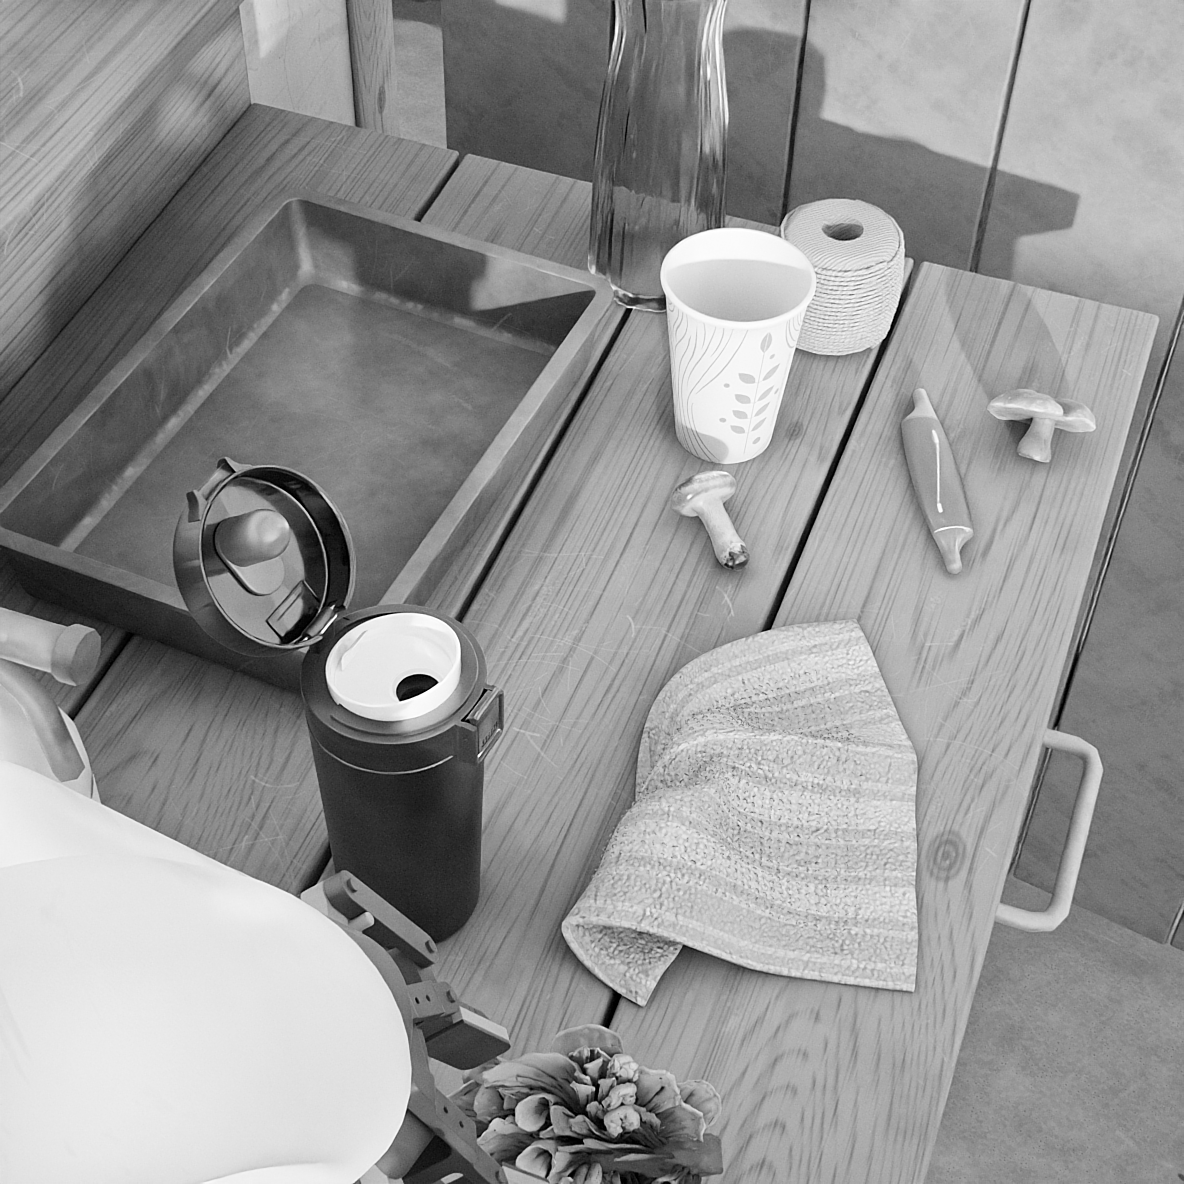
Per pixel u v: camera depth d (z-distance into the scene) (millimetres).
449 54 1570
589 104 1532
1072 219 1387
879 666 1027
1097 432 1149
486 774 974
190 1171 395
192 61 1246
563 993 895
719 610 1049
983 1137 1734
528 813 959
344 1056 448
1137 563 1558
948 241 1450
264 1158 412
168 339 1102
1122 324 1213
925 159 1414
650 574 1065
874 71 1388
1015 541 1090
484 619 1040
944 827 962
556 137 1570
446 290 1180
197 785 964
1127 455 1496
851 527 1093
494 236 1251
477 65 1563
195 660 1016
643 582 1061
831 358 1185
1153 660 1616
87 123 946
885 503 1106
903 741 987
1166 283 1384
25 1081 374
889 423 1149
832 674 1017
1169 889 1786
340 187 1279
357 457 1110
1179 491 1493
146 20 1004
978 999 1824
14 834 501
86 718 989
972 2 1318
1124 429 1152
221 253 1144
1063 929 1877
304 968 453
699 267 1094
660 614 1046
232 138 1309
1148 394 1451
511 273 1154
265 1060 417
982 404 1162
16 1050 376
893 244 1149
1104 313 1220
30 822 505
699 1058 875
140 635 1019
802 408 1155
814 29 1390
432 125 2693
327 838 947
